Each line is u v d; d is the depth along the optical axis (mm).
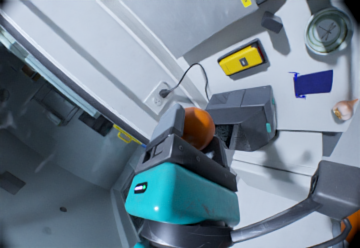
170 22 244
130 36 331
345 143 398
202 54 331
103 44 286
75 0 210
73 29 229
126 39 325
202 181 72
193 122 126
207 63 351
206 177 80
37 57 201
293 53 180
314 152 308
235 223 75
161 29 273
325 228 283
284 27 152
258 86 312
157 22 258
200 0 170
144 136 414
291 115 310
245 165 509
